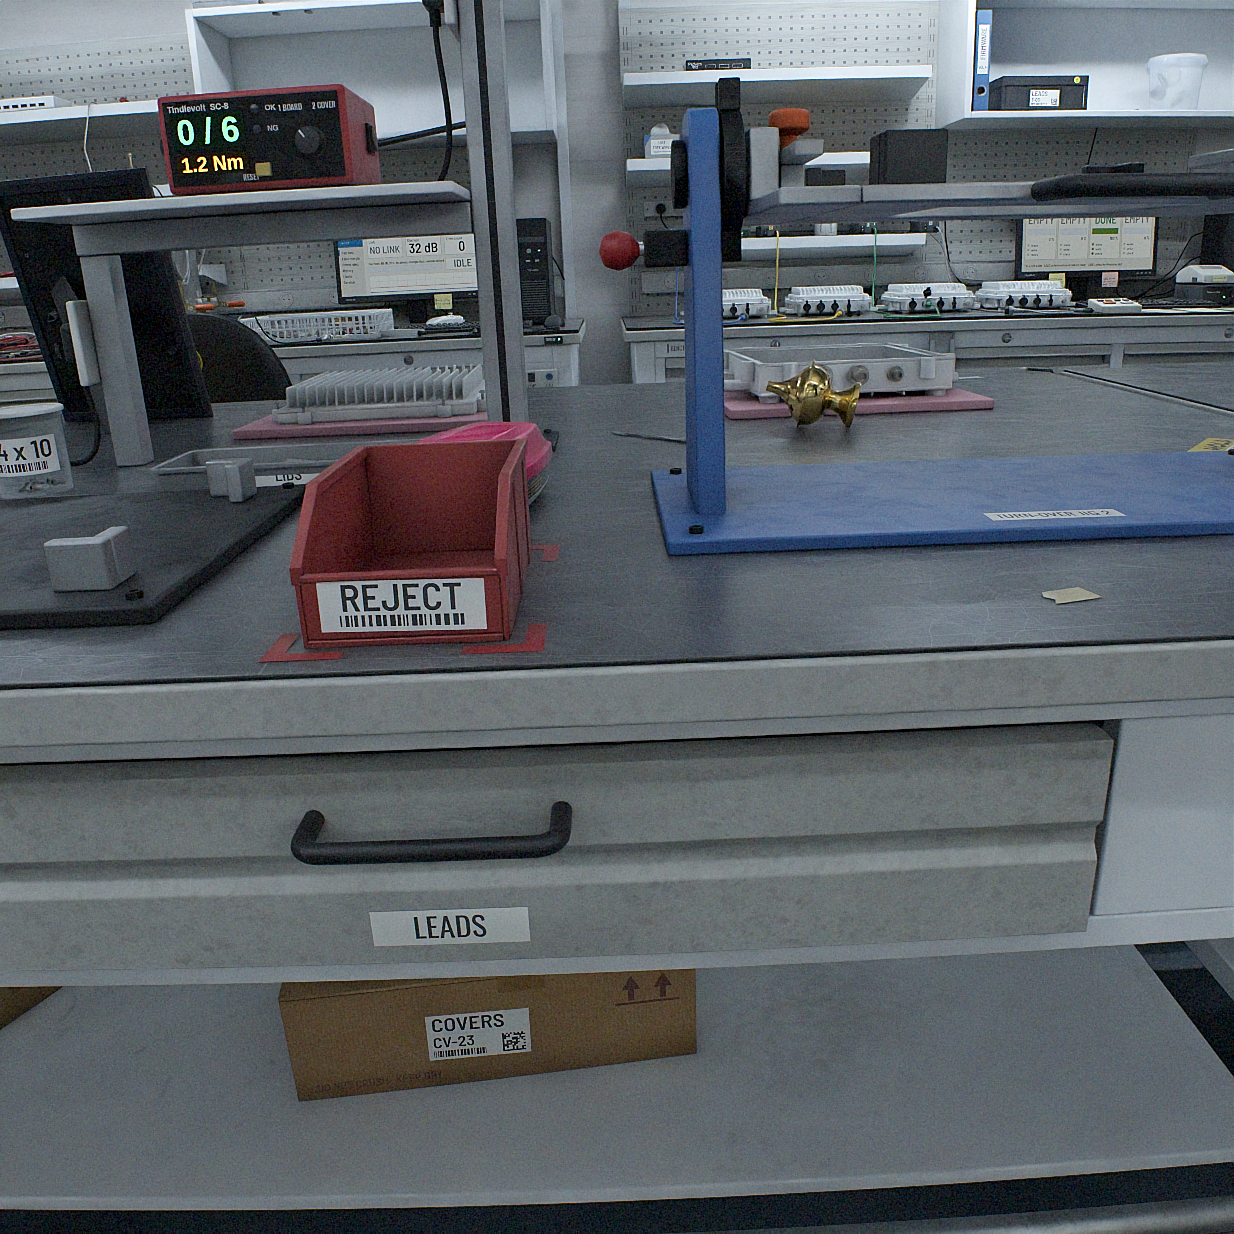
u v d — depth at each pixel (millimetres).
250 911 542
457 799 521
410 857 487
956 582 575
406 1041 1081
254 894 539
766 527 669
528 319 3434
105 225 985
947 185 550
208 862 537
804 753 517
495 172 976
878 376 1232
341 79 3550
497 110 958
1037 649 482
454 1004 1072
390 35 3506
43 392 3091
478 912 543
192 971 574
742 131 647
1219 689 487
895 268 3724
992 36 3528
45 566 642
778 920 548
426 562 643
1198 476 773
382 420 1229
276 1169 1000
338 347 3045
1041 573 585
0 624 557
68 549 575
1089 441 987
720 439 698
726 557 642
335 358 3071
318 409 1233
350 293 3537
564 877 540
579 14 3530
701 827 528
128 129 3503
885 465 853
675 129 3605
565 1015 1096
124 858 531
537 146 3672
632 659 483
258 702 482
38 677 489
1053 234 3500
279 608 578
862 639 495
